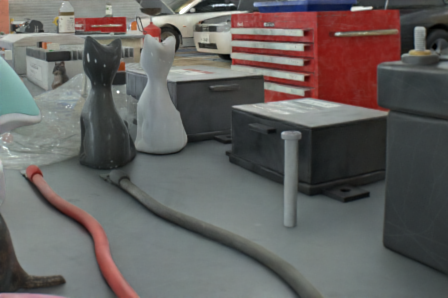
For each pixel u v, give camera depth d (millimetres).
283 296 252
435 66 260
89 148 502
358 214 354
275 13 2482
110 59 507
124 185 427
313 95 2243
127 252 315
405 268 267
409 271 263
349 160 413
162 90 558
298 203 386
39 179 440
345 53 2264
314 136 401
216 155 538
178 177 468
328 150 406
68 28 3999
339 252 297
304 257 295
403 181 281
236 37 2803
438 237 257
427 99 260
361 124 416
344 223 340
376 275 264
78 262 302
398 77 279
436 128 261
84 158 508
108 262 283
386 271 267
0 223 258
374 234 317
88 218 352
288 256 298
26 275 267
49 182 462
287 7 2557
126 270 291
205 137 603
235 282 271
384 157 426
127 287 254
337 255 293
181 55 12580
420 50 283
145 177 471
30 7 15585
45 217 377
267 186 431
